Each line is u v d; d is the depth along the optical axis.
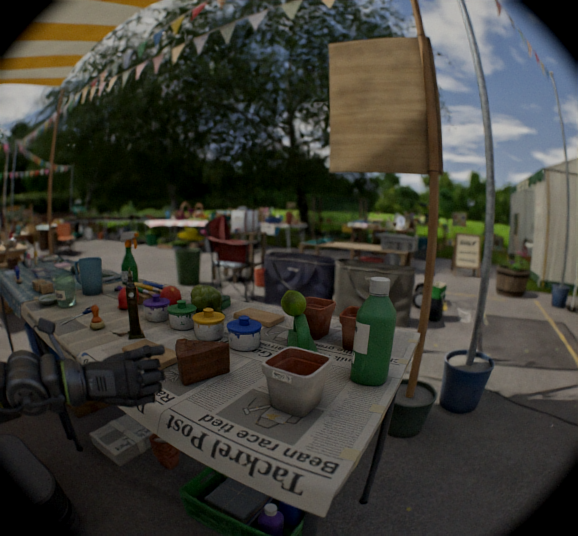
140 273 4.903
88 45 1.876
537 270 4.388
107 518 0.706
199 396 0.525
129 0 1.353
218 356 0.598
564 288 3.031
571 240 3.771
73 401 0.309
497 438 1.163
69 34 1.503
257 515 0.838
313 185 9.397
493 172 1.316
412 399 1.352
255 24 1.488
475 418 1.377
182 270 4.176
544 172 3.891
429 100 1.144
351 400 0.527
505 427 1.230
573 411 1.136
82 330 0.752
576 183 3.552
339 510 0.902
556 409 1.226
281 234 12.588
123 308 0.959
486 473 0.945
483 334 2.555
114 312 0.925
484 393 1.607
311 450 0.396
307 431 0.442
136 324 0.750
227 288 4.176
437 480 0.988
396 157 1.303
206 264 5.852
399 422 1.305
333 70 1.366
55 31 1.347
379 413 0.482
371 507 0.901
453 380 1.455
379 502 0.923
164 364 0.611
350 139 1.392
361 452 0.395
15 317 2.436
